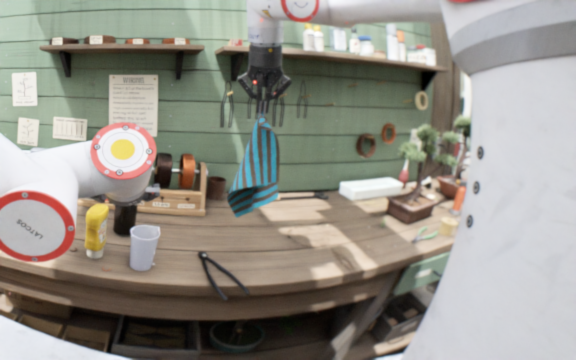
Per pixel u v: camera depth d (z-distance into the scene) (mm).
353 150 829
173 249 648
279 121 947
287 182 937
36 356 312
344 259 418
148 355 650
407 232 381
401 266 294
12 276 640
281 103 941
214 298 489
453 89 560
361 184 781
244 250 591
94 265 595
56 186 248
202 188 873
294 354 507
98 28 1153
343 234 529
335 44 774
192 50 932
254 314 455
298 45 905
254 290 444
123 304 554
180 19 1051
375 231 472
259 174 535
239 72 992
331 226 595
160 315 528
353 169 827
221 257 579
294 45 911
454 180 395
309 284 399
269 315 442
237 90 998
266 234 649
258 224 718
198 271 536
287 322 583
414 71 681
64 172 298
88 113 1183
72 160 335
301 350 510
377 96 779
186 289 492
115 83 1142
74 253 649
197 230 736
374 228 489
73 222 220
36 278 619
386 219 488
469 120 354
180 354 616
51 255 223
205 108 1040
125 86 1131
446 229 257
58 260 616
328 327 547
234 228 718
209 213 844
